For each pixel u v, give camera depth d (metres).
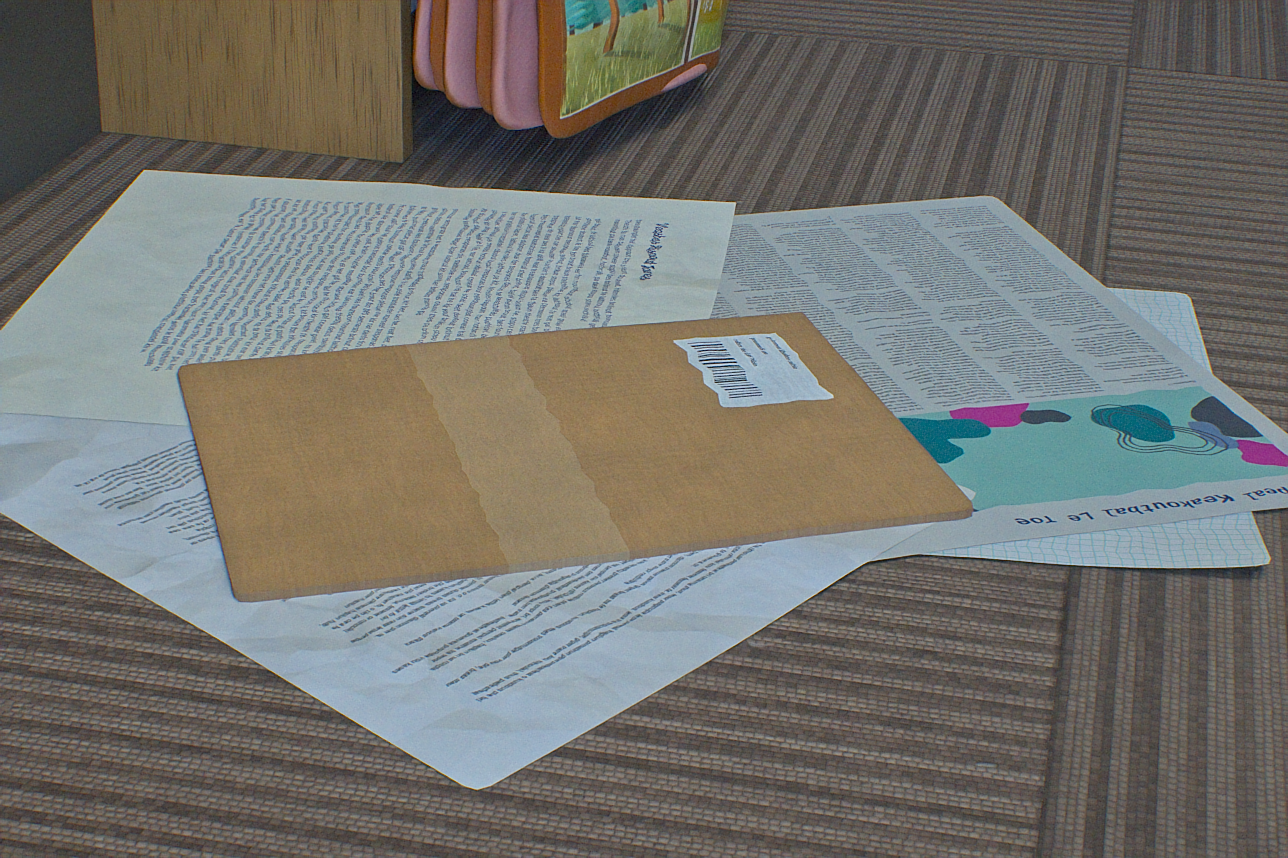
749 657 0.835
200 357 1.052
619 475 0.949
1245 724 0.804
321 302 1.110
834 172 1.306
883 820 0.747
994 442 0.995
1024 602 0.876
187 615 0.849
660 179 1.288
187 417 0.996
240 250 1.173
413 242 1.188
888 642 0.847
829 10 1.608
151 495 0.932
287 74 1.291
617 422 0.993
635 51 1.290
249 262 1.158
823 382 1.037
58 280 1.130
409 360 1.046
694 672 0.825
